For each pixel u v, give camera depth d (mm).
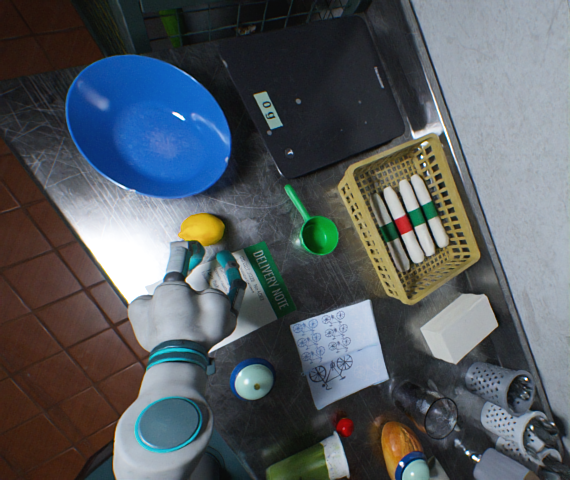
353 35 631
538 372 880
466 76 614
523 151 599
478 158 686
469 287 857
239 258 586
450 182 697
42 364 1129
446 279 704
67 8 1105
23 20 1059
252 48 548
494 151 647
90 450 1206
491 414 874
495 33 535
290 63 579
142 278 521
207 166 529
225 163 506
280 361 633
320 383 666
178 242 418
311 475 600
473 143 677
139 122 501
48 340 1133
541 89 522
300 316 647
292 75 582
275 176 608
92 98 444
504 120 598
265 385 580
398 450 697
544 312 755
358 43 637
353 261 694
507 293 783
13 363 1094
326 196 658
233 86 566
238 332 593
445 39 610
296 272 638
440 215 797
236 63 538
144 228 518
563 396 849
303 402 660
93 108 449
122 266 508
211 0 494
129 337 1241
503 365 923
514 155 617
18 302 1092
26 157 450
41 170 458
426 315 795
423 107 683
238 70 540
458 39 590
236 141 574
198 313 381
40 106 454
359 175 689
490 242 746
